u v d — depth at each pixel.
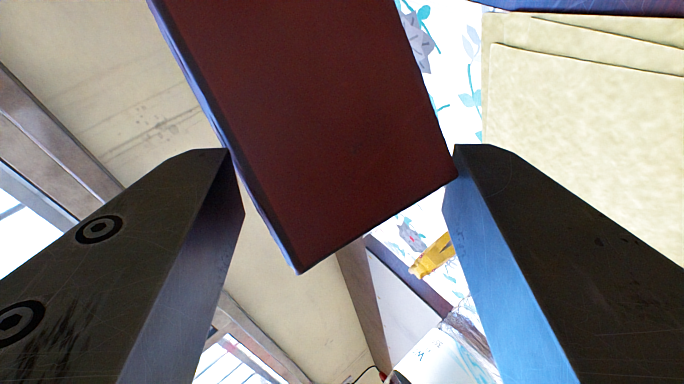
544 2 0.153
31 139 0.416
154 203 0.078
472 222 0.086
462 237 0.094
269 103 0.076
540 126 0.183
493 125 0.210
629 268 0.064
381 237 0.493
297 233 0.080
